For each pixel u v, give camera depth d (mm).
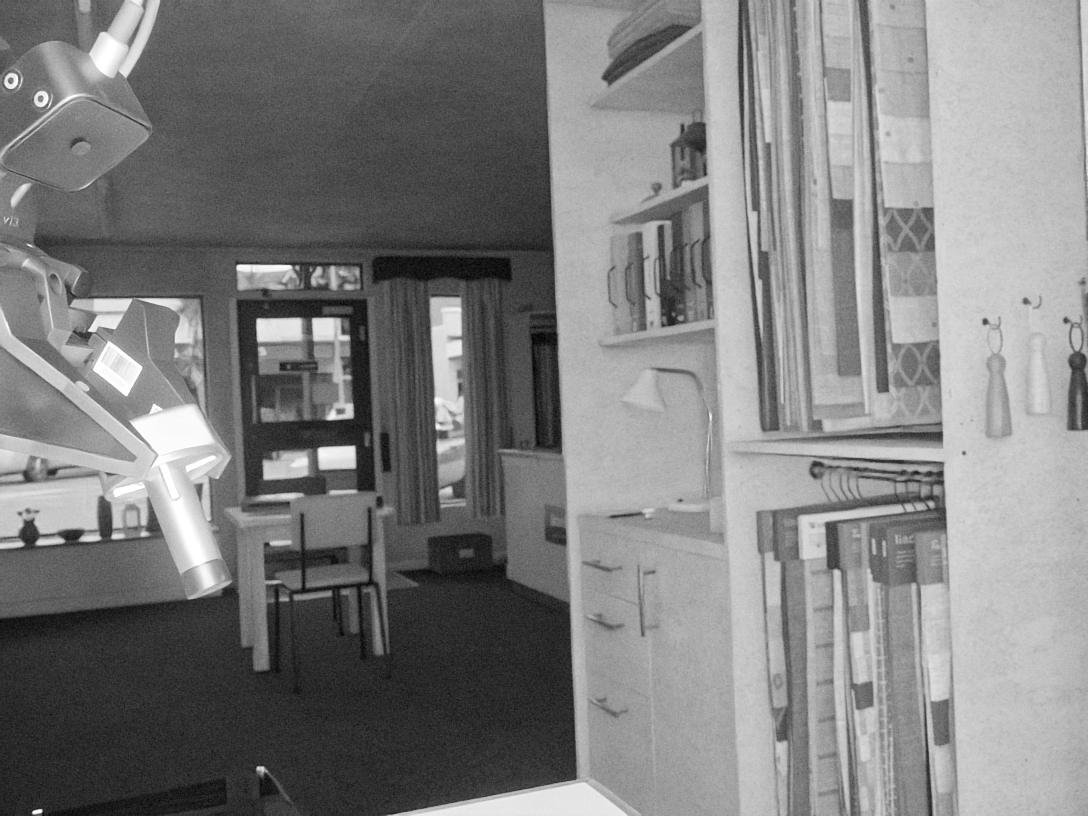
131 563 6984
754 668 2139
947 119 1533
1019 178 1583
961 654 1535
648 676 2535
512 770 3491
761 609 2146
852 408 1917
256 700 4493
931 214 1761
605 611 2750
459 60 3686
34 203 408
